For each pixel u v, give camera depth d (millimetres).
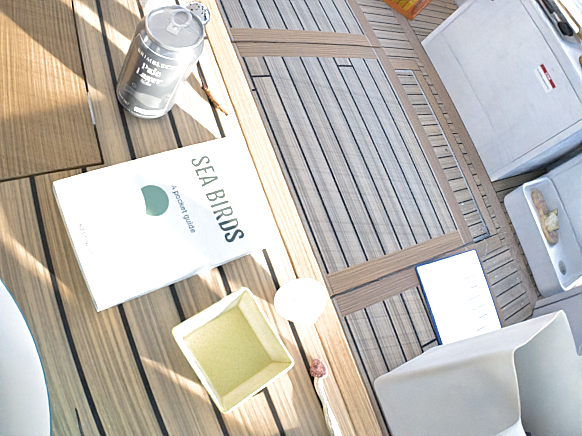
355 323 876
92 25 487
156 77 410
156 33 385
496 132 1965
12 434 268
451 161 1939
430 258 1033
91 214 401
